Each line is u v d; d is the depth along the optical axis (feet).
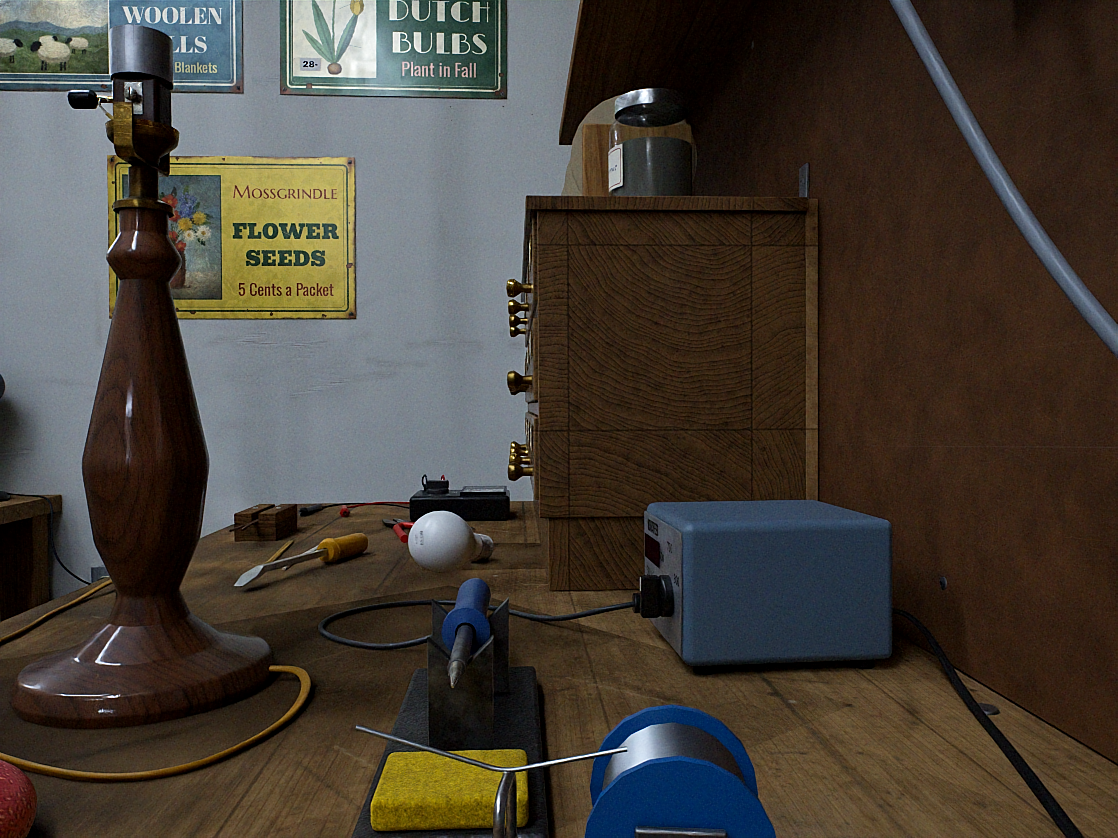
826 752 1.291
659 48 3.415
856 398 2.166
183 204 6.825
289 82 6.849
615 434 2.404
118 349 1.547
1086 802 1.125
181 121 6.823
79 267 6.804
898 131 1.920
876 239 2.040
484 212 6.951
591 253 2.392
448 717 1.182
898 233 1.923
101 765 1.260
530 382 2.655
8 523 6.517
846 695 1.543
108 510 1.520
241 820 1.090
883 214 2.001
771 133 2.866
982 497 1.584
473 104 6.932
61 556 6.835
